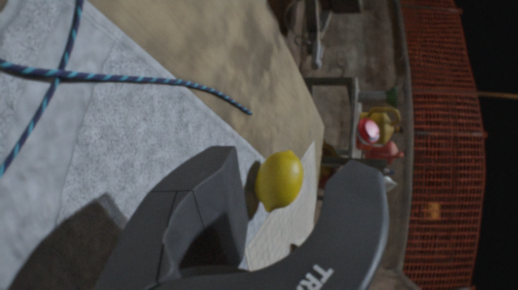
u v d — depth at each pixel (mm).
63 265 120
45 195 115
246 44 326
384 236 83
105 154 155
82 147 139
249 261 338
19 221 98
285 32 2915
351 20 3689
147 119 187
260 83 365
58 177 123
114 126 161
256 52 351
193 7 231
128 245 85
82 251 134
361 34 3621
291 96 481
